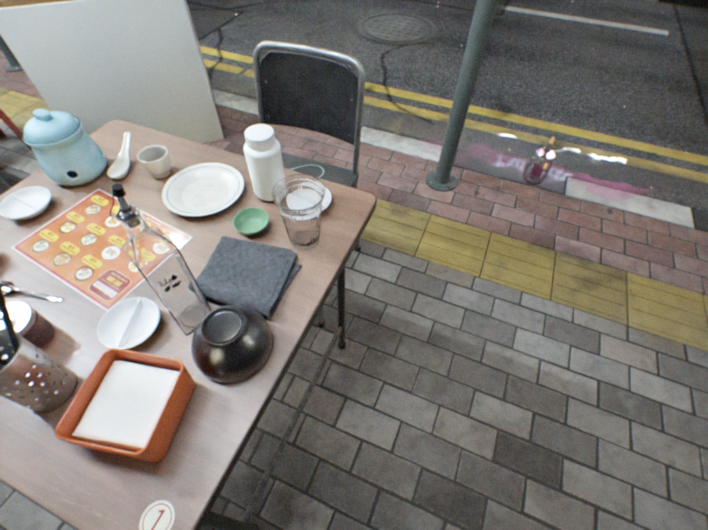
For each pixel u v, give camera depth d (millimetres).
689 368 1408
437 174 1991
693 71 2847
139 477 519
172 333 653
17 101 2519
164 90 1956
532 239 1797
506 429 1270
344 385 1358
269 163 770
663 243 1787
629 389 1359
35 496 504
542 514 1124
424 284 1631
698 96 2620
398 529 1098
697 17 3503
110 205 844
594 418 1295
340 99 1211
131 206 464
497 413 1302
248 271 716
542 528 1103
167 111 2040
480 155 2214
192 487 512
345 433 1260
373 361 1414
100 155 890
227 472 529
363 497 1147
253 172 791
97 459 532
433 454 1221
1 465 526
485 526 1105
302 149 2221
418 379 1373
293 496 1146
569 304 1578
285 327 662
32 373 512
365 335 1479
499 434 1260
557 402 1326
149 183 893
